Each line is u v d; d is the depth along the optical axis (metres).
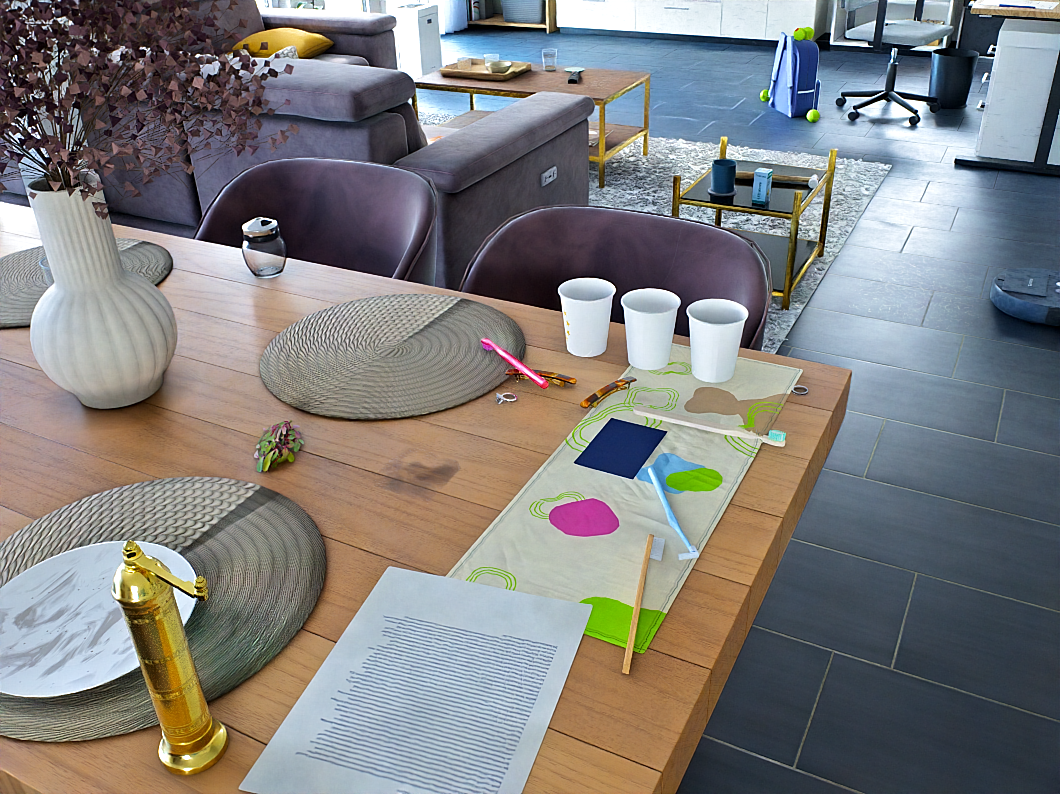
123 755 0.777
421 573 0.961
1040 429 2.518
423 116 5.478
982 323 3.058
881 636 1.895
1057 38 4.115
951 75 5.256
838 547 2.133
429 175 2.673
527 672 0.843
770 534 0.998
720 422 1.187
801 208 3.051
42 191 1.171
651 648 0.865
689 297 1.694
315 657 0.867
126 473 1.130
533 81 4.398
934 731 1.691
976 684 1.780
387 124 2.698
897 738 1.681
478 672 0.844
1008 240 3.656
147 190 3.172
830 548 2.131
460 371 1.313
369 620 0.905
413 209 1.953
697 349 1.255
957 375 2.777
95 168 0.982
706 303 1.281
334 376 1.311
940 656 1.844
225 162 2.940
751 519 1.021
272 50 4.725
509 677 0.838
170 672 0.714
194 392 1.292
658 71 6.371
